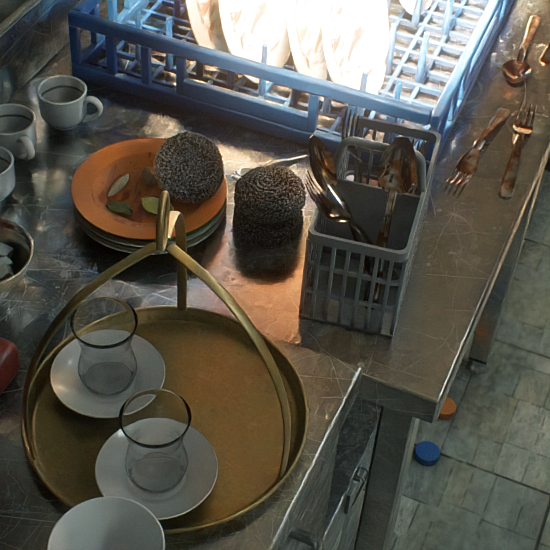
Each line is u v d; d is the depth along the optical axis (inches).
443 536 81.52
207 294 50.03
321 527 52.65
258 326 48.86
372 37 60.37
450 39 65.29
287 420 38.60
